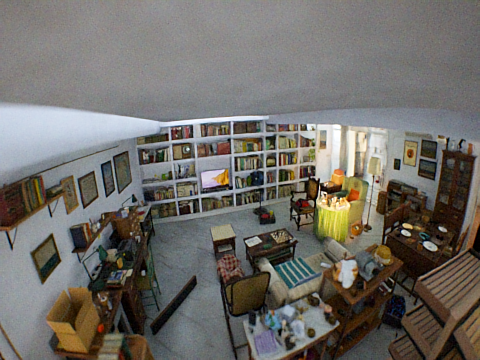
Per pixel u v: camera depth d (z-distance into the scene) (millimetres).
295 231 4388
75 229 1586
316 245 3774
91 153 2261
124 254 2318
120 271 2067
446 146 2612
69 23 175
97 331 1225
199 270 3304
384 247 1708
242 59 506
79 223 1813
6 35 108
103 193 2577
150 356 1182
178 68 527
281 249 3215
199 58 468
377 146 6110
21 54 167
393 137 4313
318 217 3826
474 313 554
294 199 6240
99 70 389
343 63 498
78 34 210
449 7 125
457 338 537
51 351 865
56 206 1404
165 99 1062
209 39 359
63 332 915
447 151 2566
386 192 4340
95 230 1988
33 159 607
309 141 6036
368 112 2099
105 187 2629
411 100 955
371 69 510
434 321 932
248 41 384
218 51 433
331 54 438
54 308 988
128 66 422
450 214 2551
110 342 898
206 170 5501
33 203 942
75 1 143
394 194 4090
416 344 890
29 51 175
